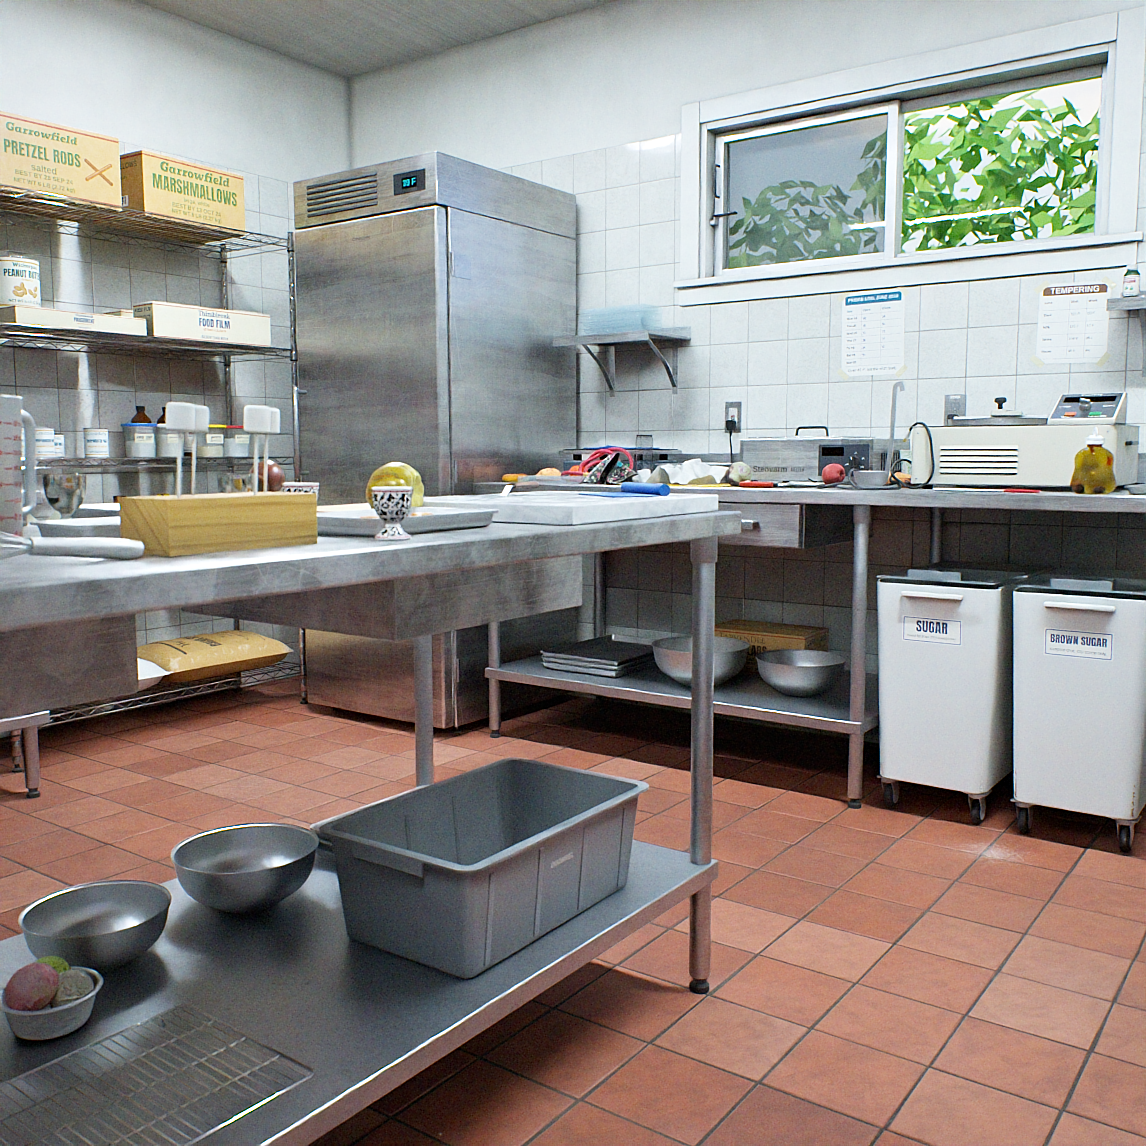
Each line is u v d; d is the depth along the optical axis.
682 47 4.020
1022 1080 1.775
